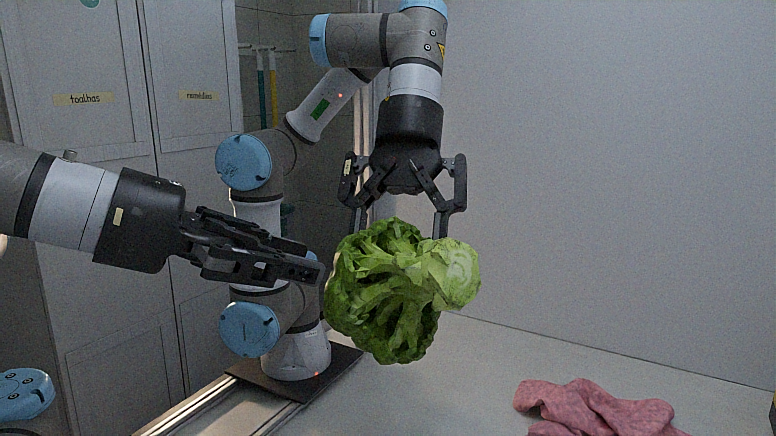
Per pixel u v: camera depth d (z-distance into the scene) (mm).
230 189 677
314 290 851
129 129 1165
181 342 1387
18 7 940
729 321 887
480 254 1093
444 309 400
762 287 850
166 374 1357
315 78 2078
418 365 948
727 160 831
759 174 814
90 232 343
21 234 335
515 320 1090
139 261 361
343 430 771
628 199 920
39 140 1001
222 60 1369
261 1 1907
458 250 408
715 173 843
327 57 595
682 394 870
